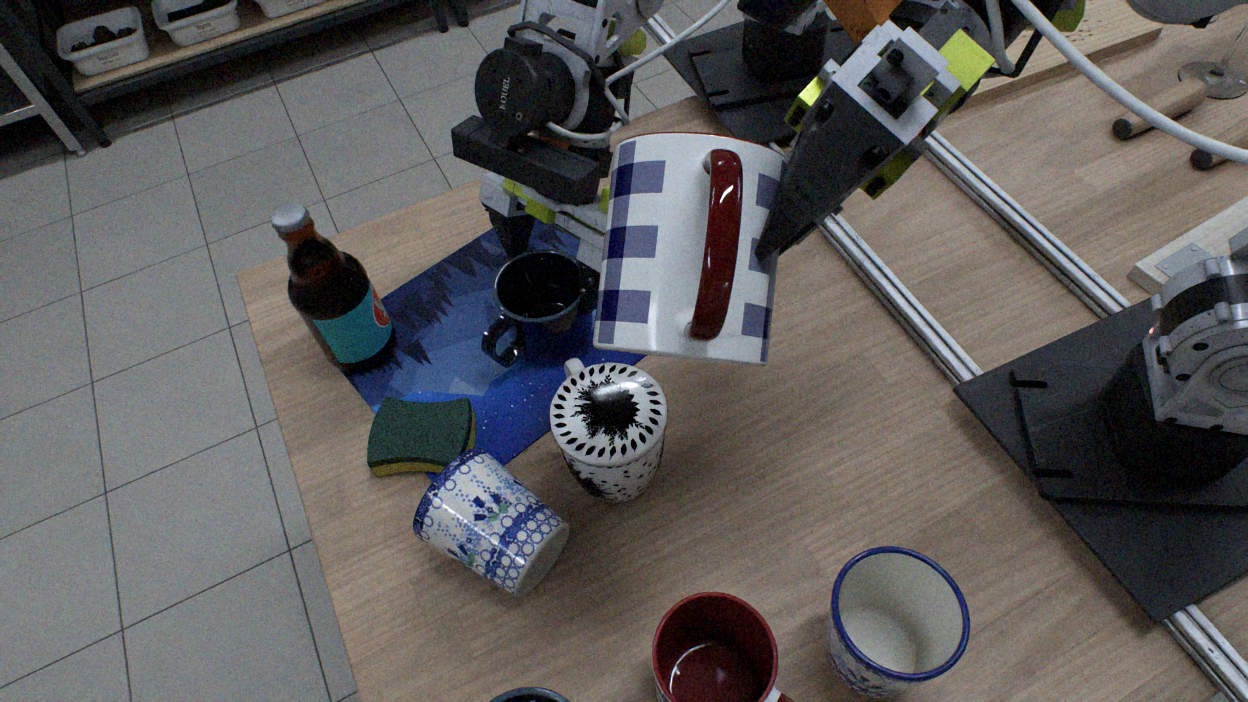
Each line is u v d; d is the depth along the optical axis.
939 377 0.729
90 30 2.403
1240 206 0.805
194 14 2.444
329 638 1.483
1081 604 0.600
